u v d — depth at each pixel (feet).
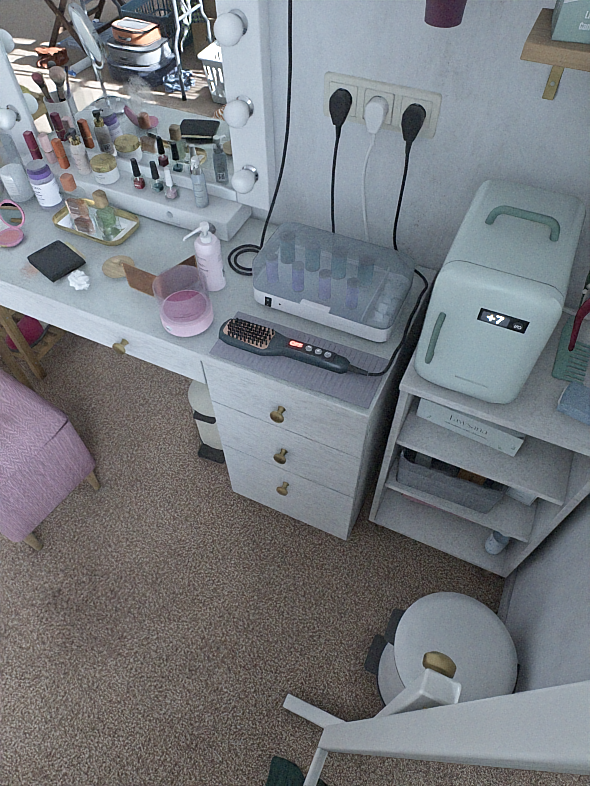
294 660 4.681
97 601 4.998
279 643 4.763
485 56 2.842
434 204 3.620
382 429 4.322
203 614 4.917
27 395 4.570
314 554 5.226
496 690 3.433
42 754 4.303
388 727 2.220
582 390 3.147
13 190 4.345
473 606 3.743
